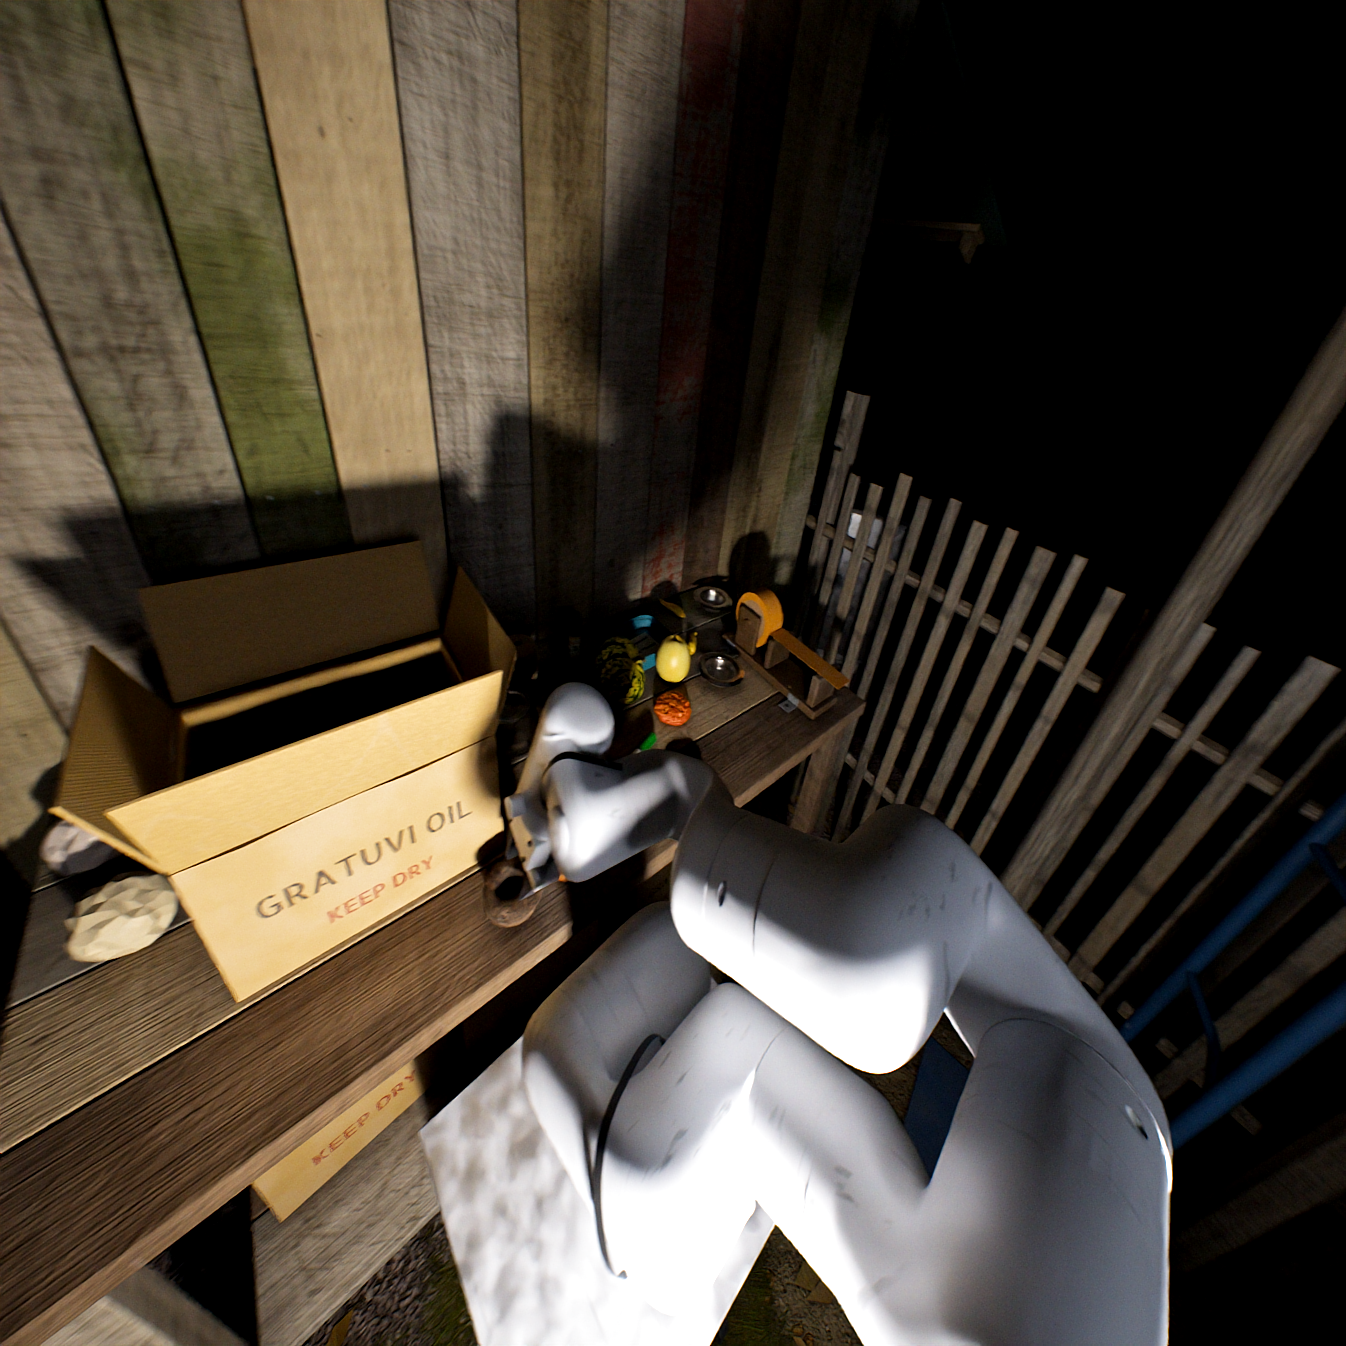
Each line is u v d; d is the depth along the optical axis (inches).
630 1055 14.56
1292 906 38.41
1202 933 74.32
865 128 46.51
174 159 21.35
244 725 25.28
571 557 43.47
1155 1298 7.37
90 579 24.60
